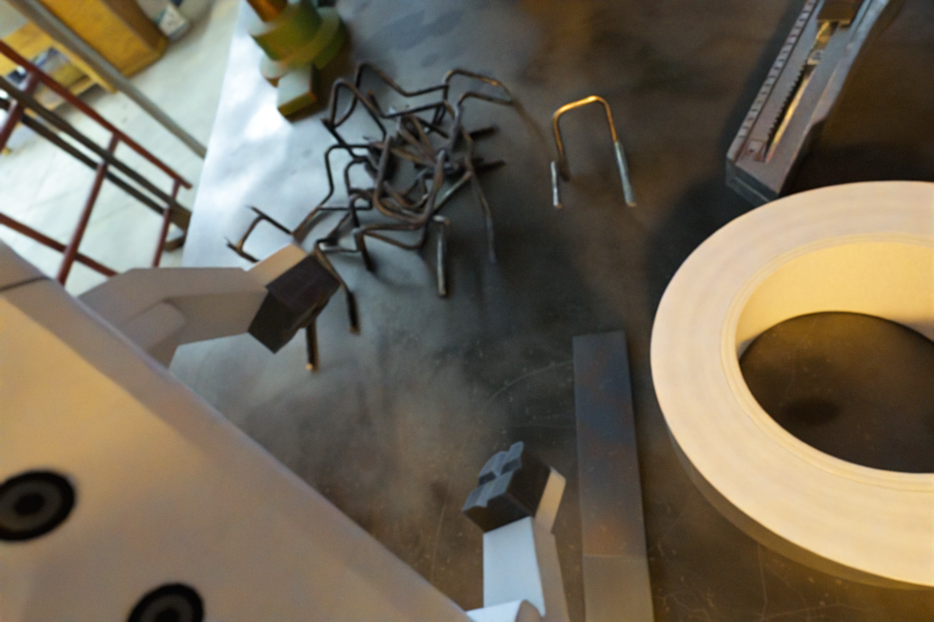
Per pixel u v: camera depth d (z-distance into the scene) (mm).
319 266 115
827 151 242
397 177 364
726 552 188
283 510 74
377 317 311
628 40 331
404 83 415
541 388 247
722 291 181
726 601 182
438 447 255
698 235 249
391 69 433
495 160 325
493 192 319
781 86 244
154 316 86
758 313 197
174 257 2147
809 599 173
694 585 188
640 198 273
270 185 429
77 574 59
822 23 250
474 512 121
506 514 116
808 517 143
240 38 601
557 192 249
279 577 70
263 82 523
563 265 273
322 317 331
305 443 291
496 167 328
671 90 297
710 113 279
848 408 193
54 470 62
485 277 291
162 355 91
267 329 112
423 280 310
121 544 62
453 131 318
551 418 238
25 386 65
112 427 67
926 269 167
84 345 71
